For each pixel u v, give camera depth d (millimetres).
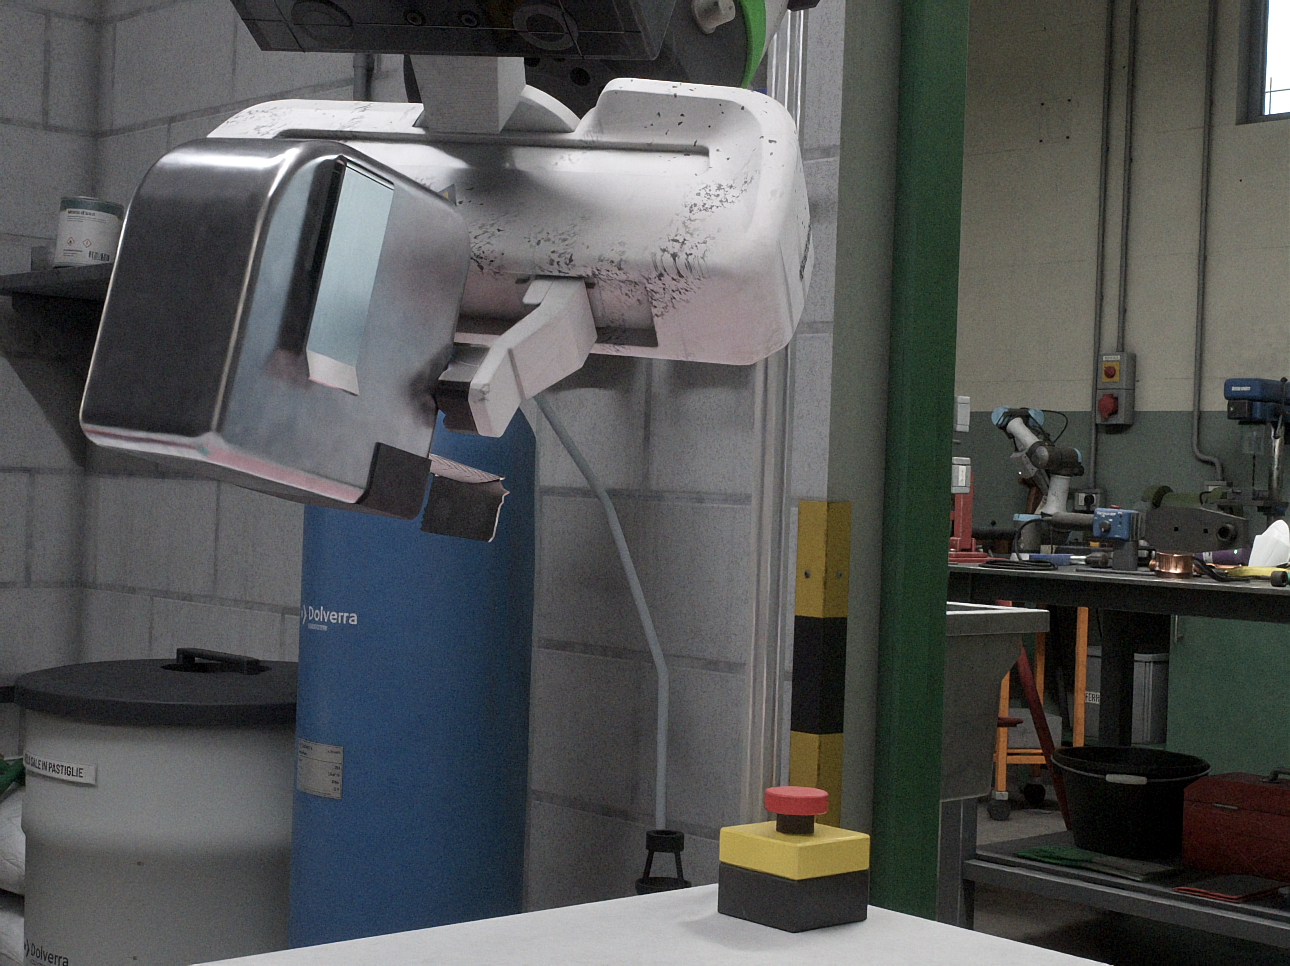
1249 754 6064
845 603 2224
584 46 524
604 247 520
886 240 2264
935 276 2274
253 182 450
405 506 500
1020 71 7497
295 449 464
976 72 7649
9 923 2738
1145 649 6913
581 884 2484
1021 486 7438
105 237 3114
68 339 3302
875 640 2268
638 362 2435
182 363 448
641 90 555
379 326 484
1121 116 7164
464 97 551
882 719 2263
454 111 554
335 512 2056
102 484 3423
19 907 2775
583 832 2484
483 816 2064
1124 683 4784
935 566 2307
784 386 1331
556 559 2537
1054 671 7306
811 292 2228
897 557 2254
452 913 2044
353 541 2042
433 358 503
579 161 557
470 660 2049
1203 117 6920
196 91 3229
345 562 2047
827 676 2205
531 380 518
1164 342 7006
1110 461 7156
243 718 2272
